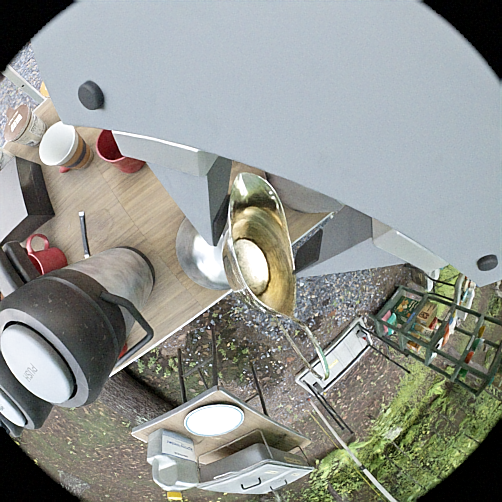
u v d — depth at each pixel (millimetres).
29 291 105
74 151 249
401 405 3032
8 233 211
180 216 416
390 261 62
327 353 1610
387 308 1673
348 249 66
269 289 185
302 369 1599
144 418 934
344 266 80
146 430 472
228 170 78
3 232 205
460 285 1115
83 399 113
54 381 92
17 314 87
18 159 201
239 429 585
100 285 191
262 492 520
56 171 306
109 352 154
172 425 497
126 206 377
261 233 172
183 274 438
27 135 208
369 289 1695
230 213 95
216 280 323
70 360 107
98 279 199
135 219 387
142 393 1029
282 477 503
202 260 300
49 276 143
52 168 300
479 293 3960
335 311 1583
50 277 143
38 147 272
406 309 1574
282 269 166
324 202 322
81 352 115
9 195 200
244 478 421
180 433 513
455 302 1193
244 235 189
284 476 505
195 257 308
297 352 108
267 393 1536
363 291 1673
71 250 349
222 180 75
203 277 322
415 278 1879
